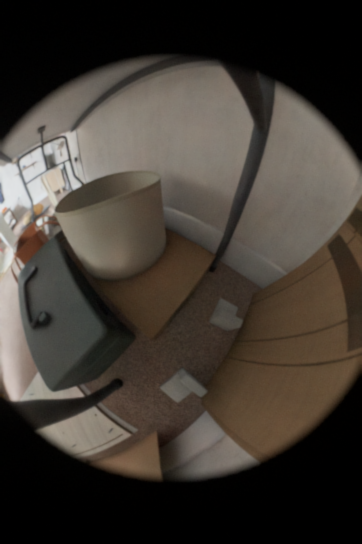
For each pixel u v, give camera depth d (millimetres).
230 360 239
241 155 189
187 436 96
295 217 197
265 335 198
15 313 223
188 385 175
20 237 222
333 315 59
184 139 230
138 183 326
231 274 446
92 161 513
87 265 251
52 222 267
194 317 348
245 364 184
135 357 268
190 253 362
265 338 191
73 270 246
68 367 98
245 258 390
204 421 131
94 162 511
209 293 396
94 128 278
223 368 234
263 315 256
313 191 116
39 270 191
